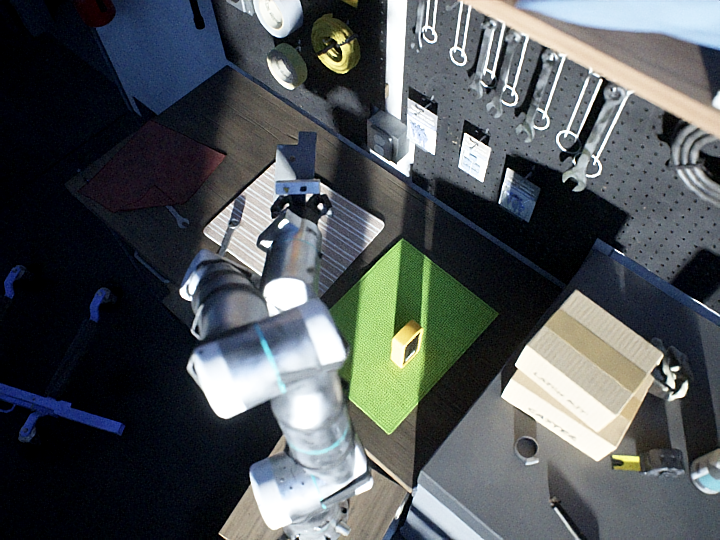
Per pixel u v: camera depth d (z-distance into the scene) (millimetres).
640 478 1112
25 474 2203
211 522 2121
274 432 2277
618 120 1085
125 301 2552
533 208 1366
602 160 1175
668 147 1052
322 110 1766
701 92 662
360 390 1423
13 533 2103
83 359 2337
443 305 1531
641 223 1218
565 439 1147
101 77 3213
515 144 1312
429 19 1230
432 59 1305
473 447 1143
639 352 1028
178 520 2124
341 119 1729
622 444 1143
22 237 2715
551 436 1152
